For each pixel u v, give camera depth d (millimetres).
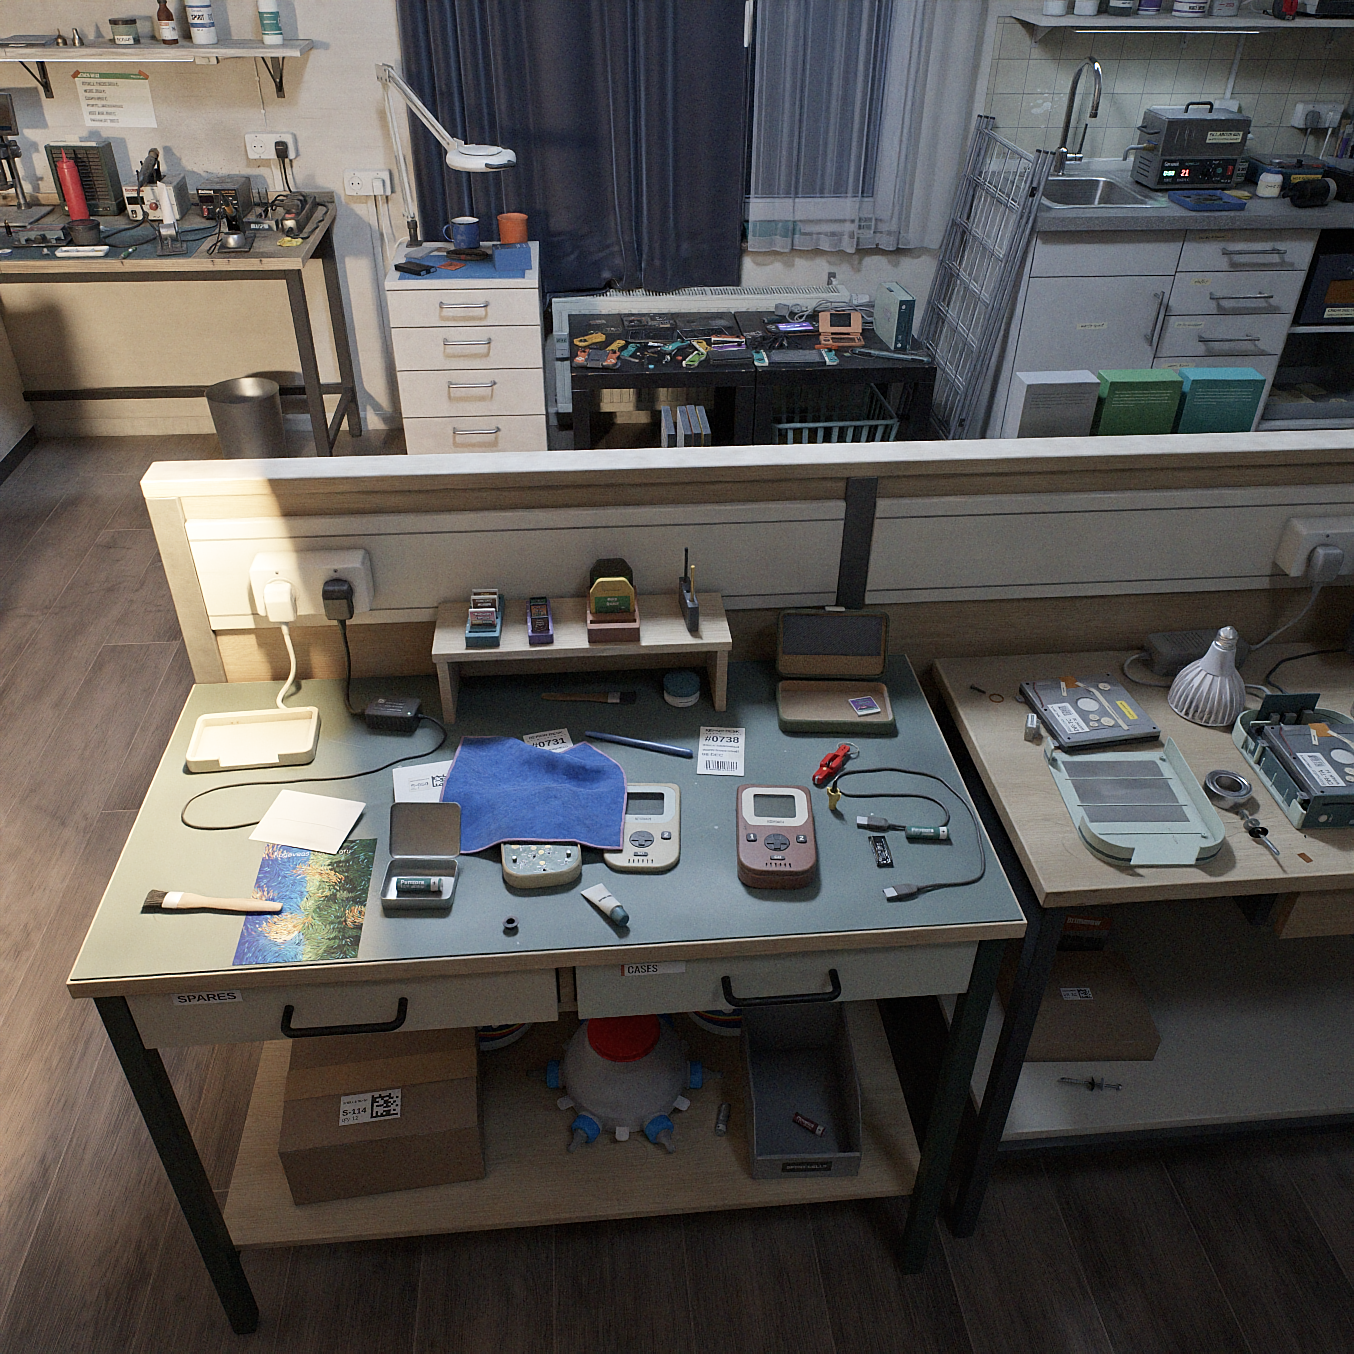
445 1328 1626
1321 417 3931
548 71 3481
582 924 1238
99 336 3907
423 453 3598
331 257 3746
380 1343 1608
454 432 3532
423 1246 1723
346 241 3808
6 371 3810
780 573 1583
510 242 3563
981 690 1609
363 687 1585
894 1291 1676
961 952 1290
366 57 3511
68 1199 1774
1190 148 3565
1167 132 3530
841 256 3989
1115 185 3730
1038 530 1583
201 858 1311
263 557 1481
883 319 3661
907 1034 2045
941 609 1657
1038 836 1374
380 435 4127
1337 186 3574
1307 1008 1808
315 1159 1539
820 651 1582
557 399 4032
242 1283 1563
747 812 1343
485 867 1306
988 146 3820
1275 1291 1684
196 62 3301
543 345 3670
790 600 1610
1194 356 3705
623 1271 1695
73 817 2475
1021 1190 1807
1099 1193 1805
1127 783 1450
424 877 1291
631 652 1478
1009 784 1451
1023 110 3766
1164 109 3627
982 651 1707
